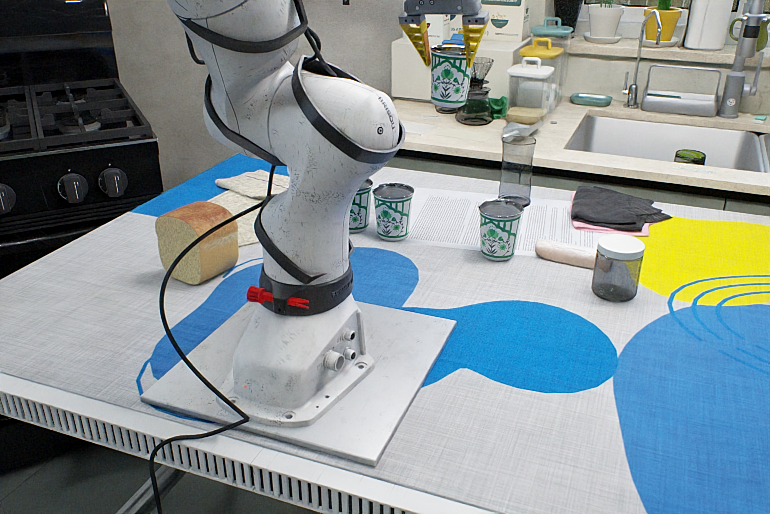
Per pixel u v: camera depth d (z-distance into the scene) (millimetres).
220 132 843
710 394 926
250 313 1087
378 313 1088
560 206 1511
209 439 849
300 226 838
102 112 1913
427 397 918
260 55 697
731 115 1953
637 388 937
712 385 944
